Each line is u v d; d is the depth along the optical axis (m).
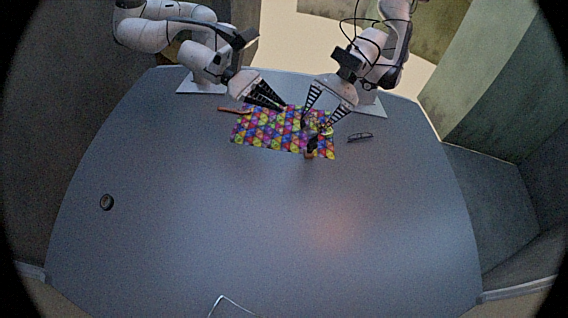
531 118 1.326
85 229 0.379
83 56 0.574
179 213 0.504
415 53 4.506
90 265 0.322
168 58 1.627
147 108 0.731
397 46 0.459
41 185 0.405
